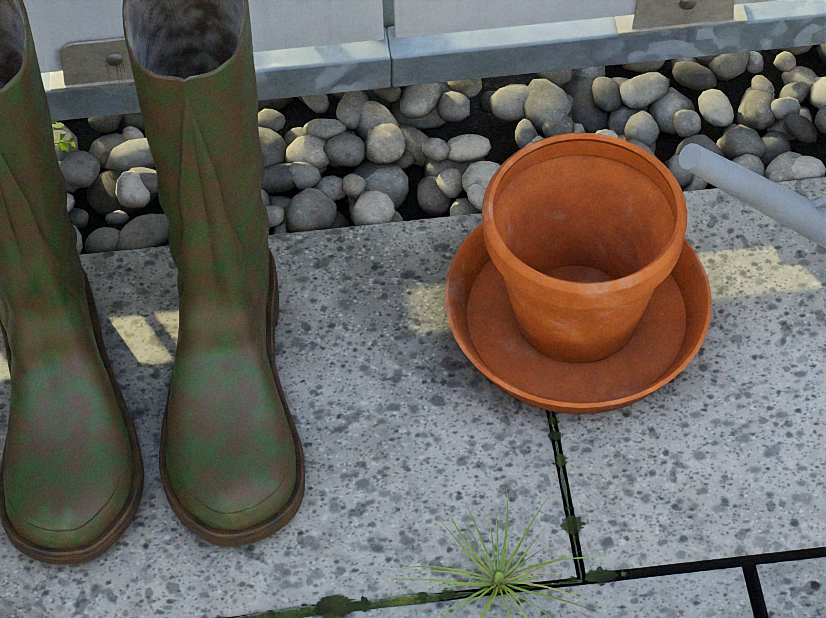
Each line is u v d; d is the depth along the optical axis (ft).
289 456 5.060
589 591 4.952
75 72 5.605
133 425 5.198
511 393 5.221
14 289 4.883
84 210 5.755
